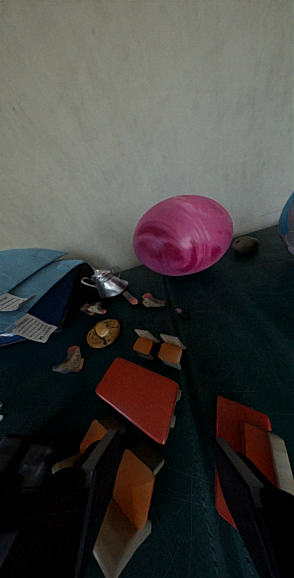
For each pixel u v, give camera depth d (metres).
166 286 0.430
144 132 0.521
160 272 0.388
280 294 0.252
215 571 0.085
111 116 0.495
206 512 0.102
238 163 0.579
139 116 0.493
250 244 0.394
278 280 0.285
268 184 0.629
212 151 0.554
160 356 0.195
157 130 0.516
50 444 0.169
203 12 0.360
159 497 0.114
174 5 0.355
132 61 0.414
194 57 0.407
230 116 0.487
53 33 0.387
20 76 0.439
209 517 0.100
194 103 0.468
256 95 0.453
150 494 0.101
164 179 0.627
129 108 0.480
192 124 0.503
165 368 0.206
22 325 0.268
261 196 0.665
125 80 0.439
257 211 0.715
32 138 0.542
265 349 0.182
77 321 0.434
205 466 0.120
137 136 0.529
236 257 0.433
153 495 0.116
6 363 0.368
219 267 0.416
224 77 0.430
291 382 0.146
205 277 0.394
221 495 0.083
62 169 0.611
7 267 0.334
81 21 0.373
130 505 0.100
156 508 0.110
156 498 0.114
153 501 0.113
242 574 0.082
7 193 0.688
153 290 0.435
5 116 0.502
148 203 0.703
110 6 0.358
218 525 0.097
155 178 0.625
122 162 0.587
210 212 0.256
